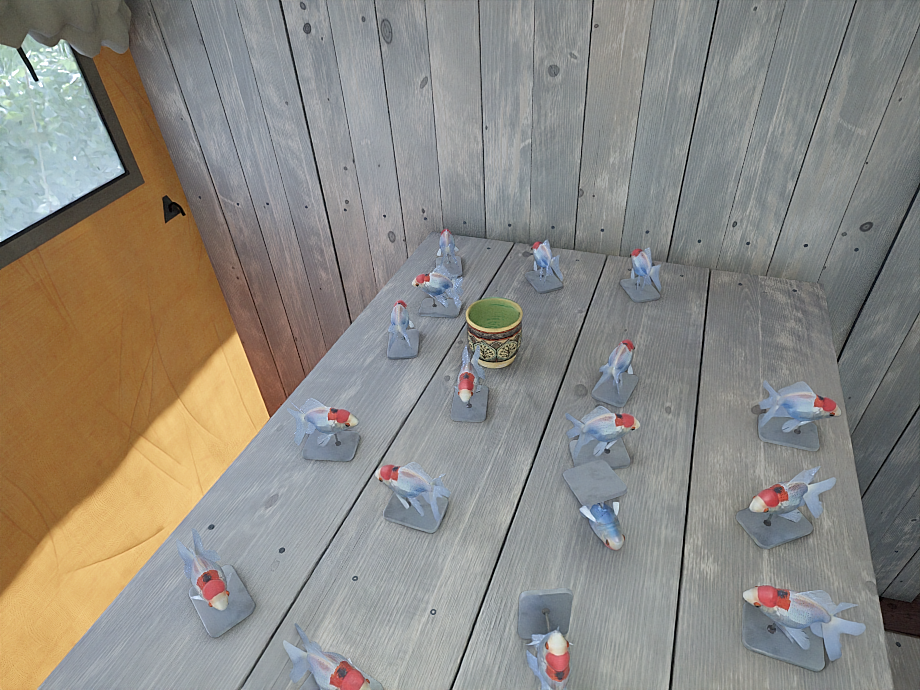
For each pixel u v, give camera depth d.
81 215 1.204
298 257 1.470
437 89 1.115
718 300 1.046
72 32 1.062
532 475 0.760
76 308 1.222
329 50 1.122
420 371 0.936
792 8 0.894
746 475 0.744
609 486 0.619
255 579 0.666
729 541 0.673
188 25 1.164
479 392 0.881
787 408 0.764
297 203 1.367
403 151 1.214
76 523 1.293
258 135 1.280
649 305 1.044
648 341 0.964
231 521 0.729
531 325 1.015
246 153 1.317
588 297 1.073
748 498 0.717
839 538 0.669
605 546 0.675
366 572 0.665
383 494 0.749
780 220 1.100
